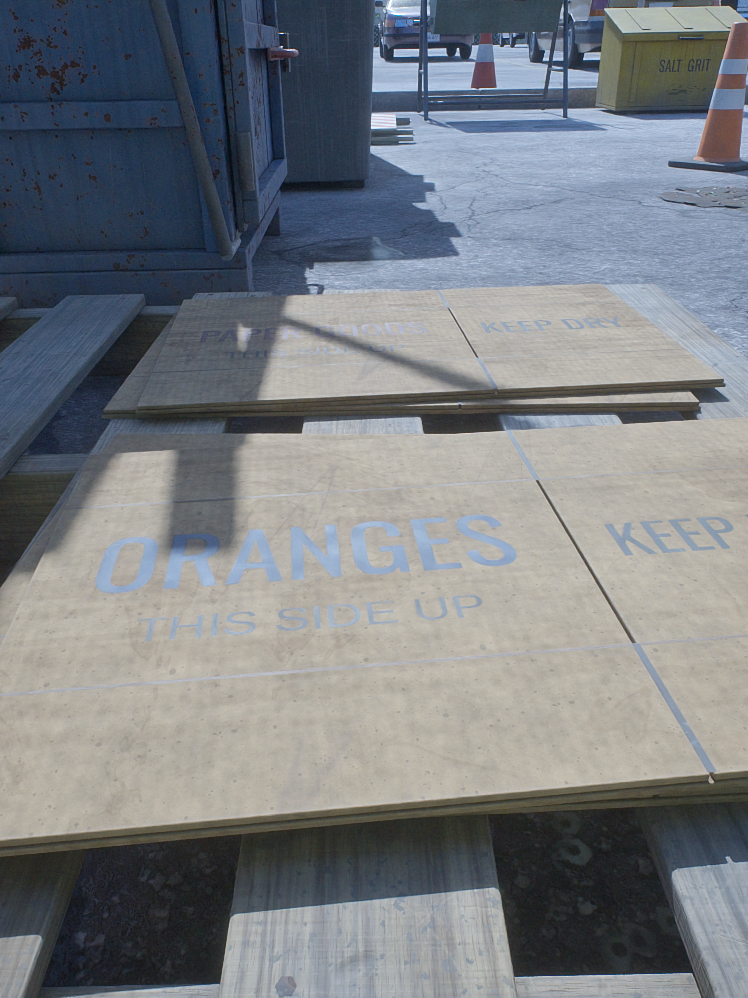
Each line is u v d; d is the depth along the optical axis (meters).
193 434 0.683
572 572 0.480
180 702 0.390
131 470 0.607
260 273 1.685
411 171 3.003
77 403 1.080
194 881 0.457
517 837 0.478
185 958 0.418
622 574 0.478
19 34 1.275
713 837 0.350
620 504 0.550
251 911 0.323
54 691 0.398
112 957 0.419
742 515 0.534
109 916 0.439
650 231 1.988
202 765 0.356
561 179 2.765
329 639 0.430
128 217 1.411
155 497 0.569
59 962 0.417
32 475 0.705
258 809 0.335
